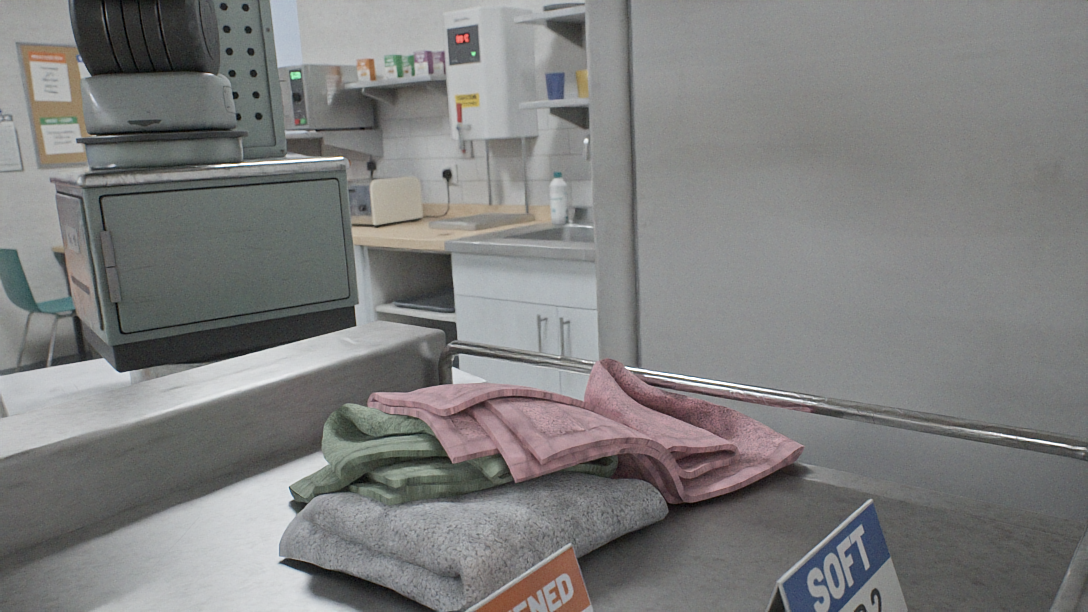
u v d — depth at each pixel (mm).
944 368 774
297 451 628
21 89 4807
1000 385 747
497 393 481
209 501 549
